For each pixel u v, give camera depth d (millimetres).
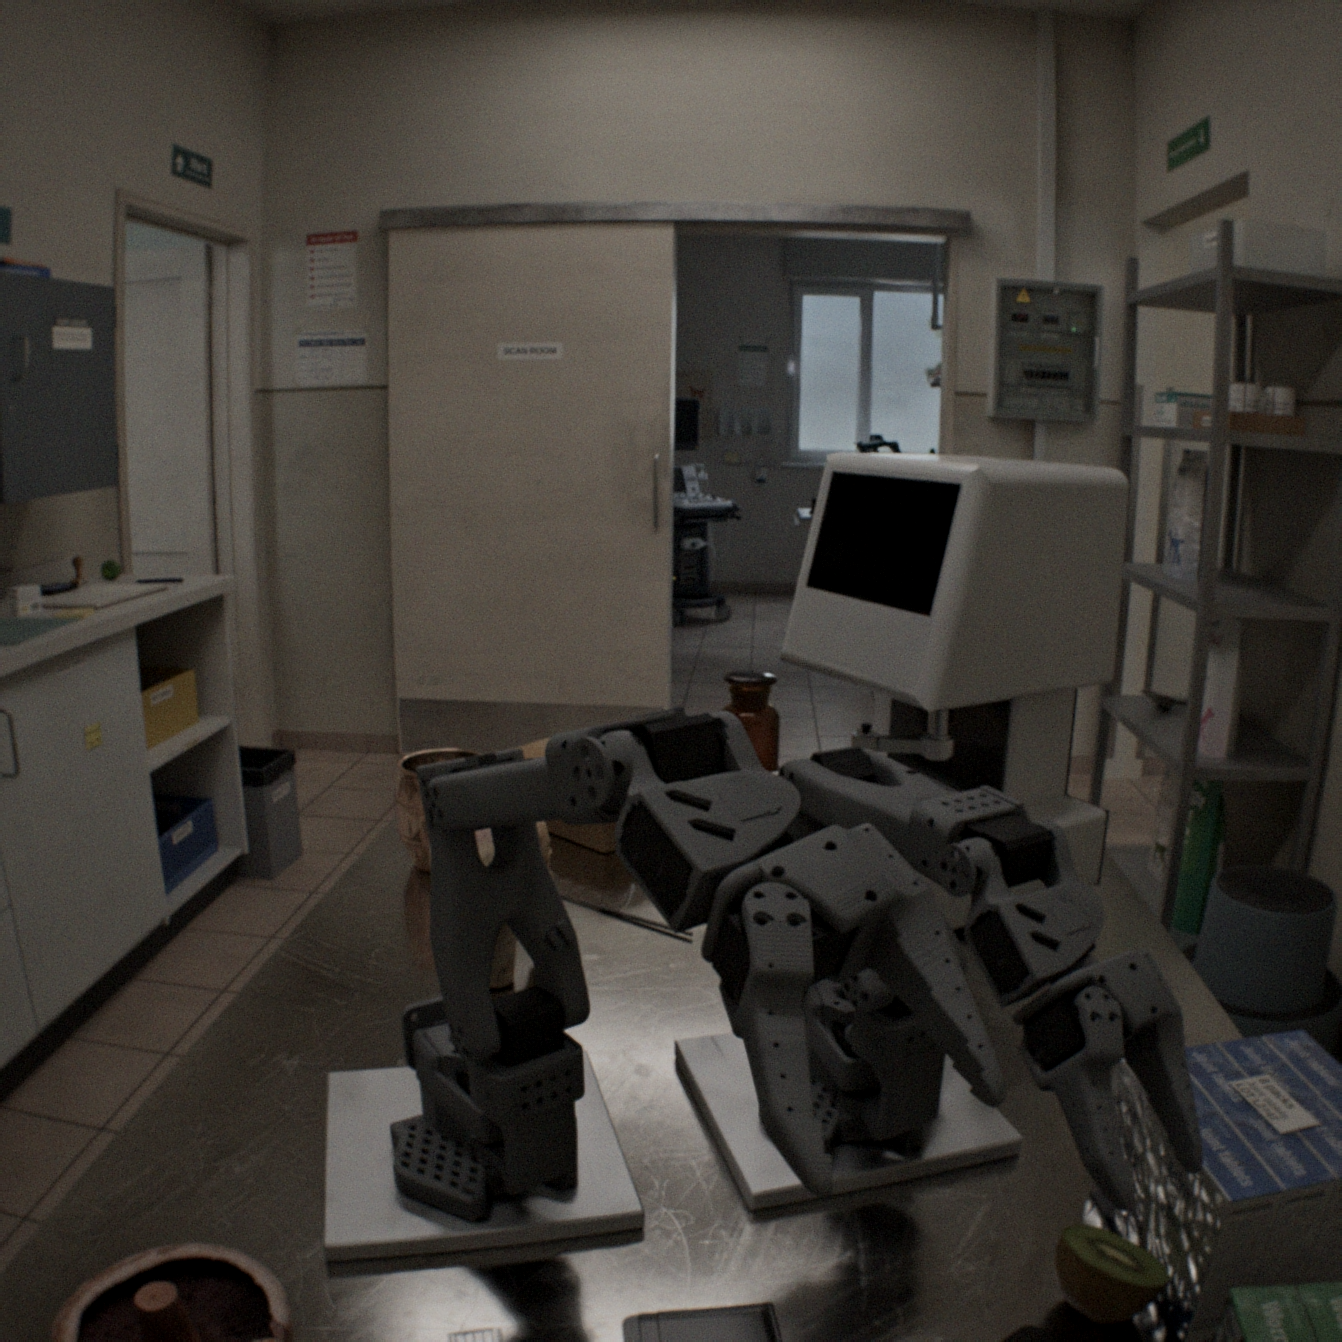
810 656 982
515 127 3840
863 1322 492
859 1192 594
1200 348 3881
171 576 2896
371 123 3856
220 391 3985
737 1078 688
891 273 7928
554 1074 523
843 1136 617
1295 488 2611
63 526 2853
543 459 4060
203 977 2546
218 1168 583
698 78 3768
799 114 3780
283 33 3782
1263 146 2658
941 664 857
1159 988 464
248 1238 528
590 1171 591
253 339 3968
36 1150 1808
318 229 3956
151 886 2518
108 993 2393
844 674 942
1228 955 2107
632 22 3730
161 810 3057
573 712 4267
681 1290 515
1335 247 2317
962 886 485
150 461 4037
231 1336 427
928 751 952
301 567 4254
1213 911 2161
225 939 2752
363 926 911
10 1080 1974
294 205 3938
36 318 2245
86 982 2208
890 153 3795
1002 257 3856
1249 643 2900
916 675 866
